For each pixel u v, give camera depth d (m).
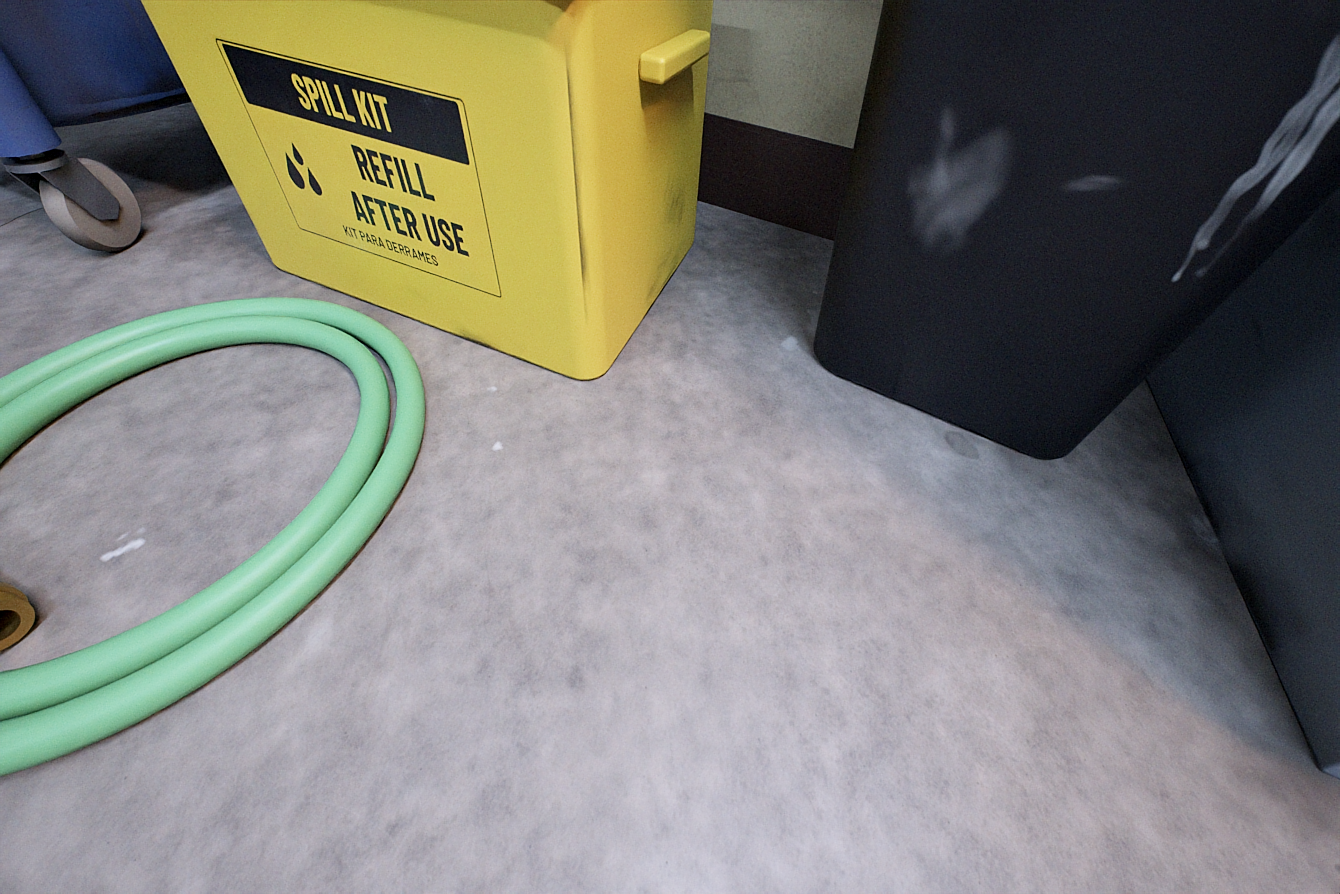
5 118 0.400
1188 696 0.290
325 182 0.399
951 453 0.408
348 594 0.289
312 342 0.414
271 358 0.415
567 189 0.322
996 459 0.408
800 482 0.374
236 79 0.371
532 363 0.439
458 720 0.251
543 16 0.264
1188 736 0.275
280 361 0.414
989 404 0.401
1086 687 0.289
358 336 0.426
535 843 0.221
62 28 0.422
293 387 0.395
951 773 0.253
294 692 0.253
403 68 0.313
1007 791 0.250
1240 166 0.256
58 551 0.291
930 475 0.390
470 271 0.396
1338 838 0.249
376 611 0.283
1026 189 0.307
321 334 0.410
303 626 0.275
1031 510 0.375
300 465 0.346
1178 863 0.236
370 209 0.398
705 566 0.320
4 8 0.395
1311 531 0.307
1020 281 0.338
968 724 0.270
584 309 0.380
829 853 0.228
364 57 0.319
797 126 0.600
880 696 0.276
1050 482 0.396
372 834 0.219
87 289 0.456
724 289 0.550
